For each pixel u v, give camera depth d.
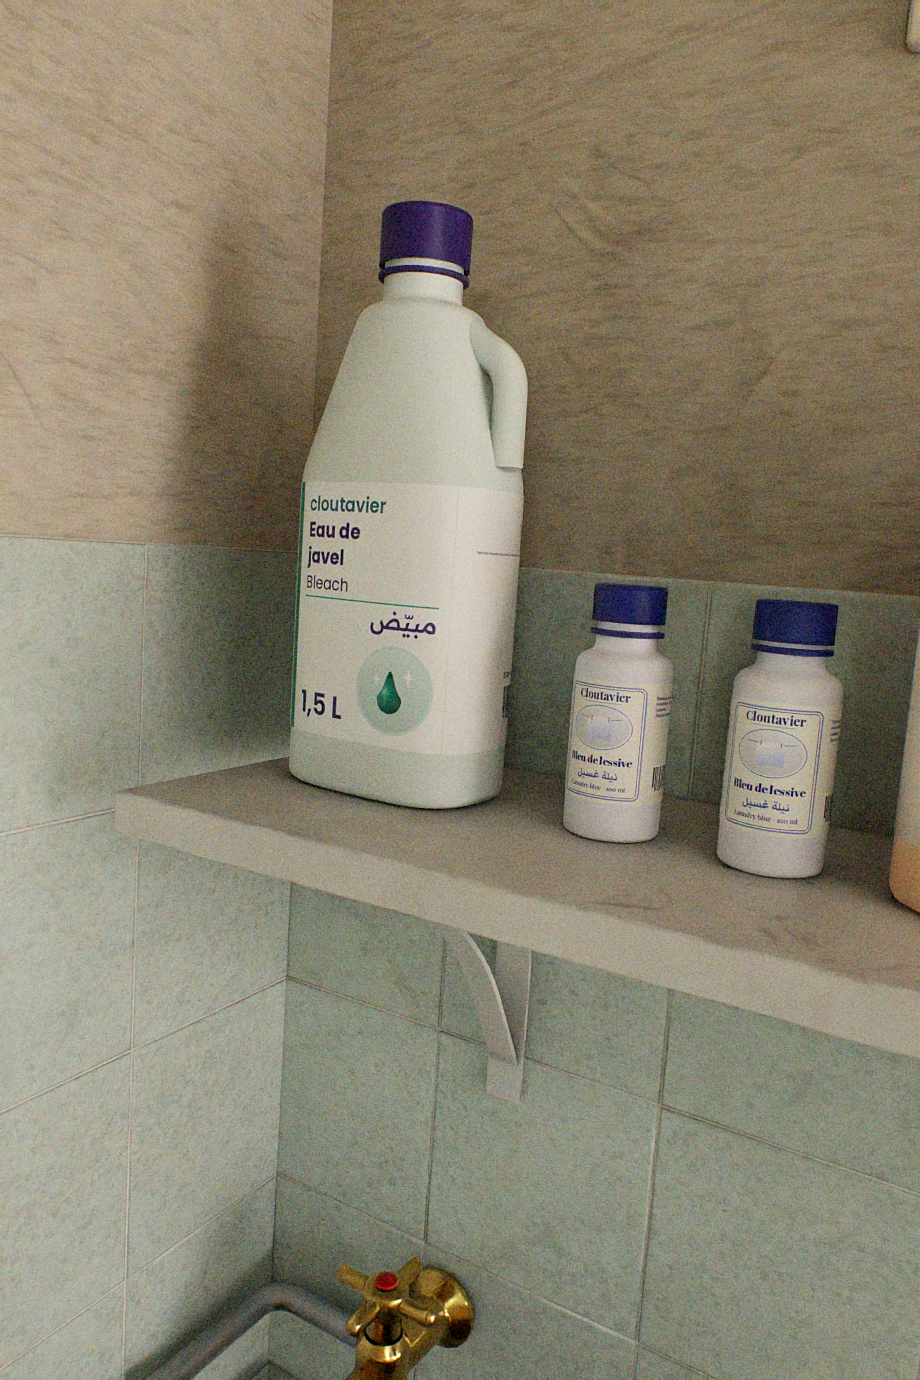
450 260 0.504
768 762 0.428
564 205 0.600
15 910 0.543
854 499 0.530
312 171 0.675
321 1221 0.748
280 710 0.704
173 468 0.606
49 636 0.540
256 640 0.675
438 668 0.496
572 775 0.479
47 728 0.546
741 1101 0.578
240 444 0.650
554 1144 0.642
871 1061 0.540
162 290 0.583
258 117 0.629
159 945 0.635
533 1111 0.648
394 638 0.501
